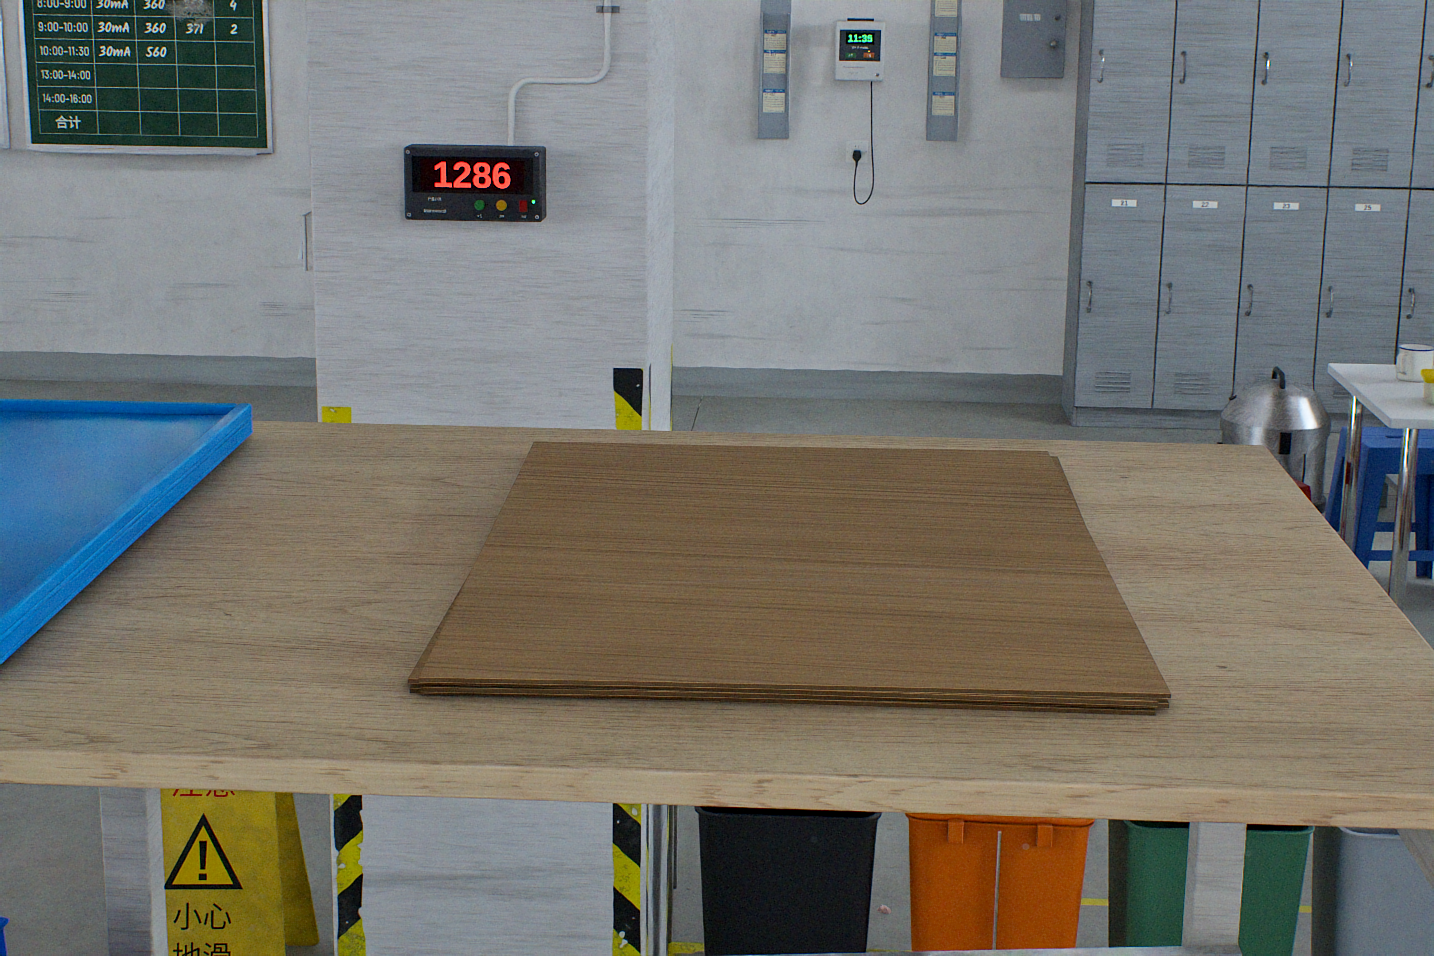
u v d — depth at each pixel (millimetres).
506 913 3521
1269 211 8291
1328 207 8276
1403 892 3529
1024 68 8578
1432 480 6489
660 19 3368
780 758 1085
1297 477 7012
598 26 3187
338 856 3513
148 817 1862
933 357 8944
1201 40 8158
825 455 1659
